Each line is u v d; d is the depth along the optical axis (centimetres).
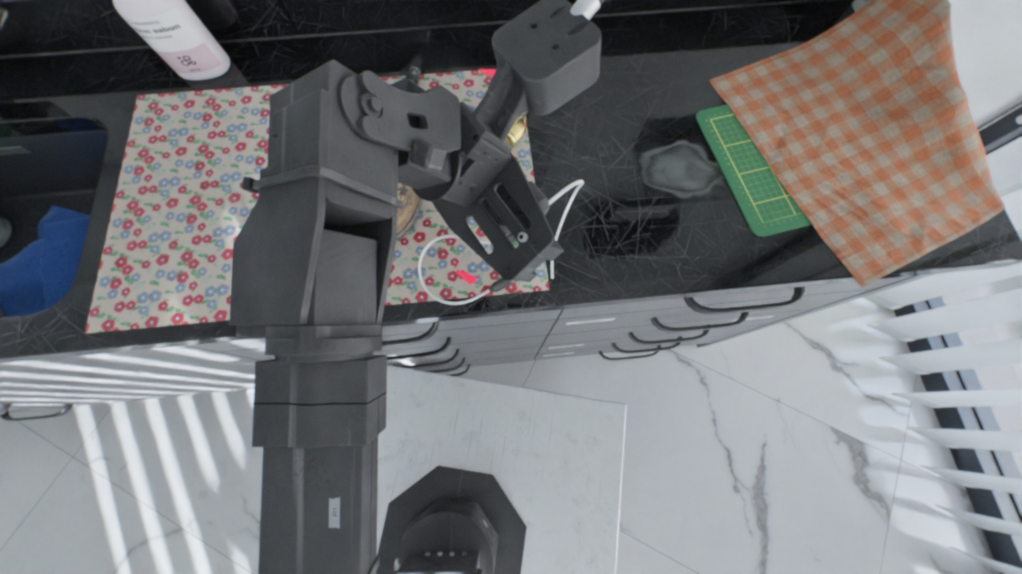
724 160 57.5
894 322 130.3
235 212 54.7
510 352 103.0
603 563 55.6
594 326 79.2
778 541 120.3
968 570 118.4
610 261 53.0
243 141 58.2
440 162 18.7
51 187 73.2
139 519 121.1
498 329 72.4
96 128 61.7
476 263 52.7
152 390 104.2
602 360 136.4
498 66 21.9
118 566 117.4
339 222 18.1
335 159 15.4
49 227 69.0
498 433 60.6
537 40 20.5
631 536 120.5
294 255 15.3
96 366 68.3
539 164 57.4
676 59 63.5
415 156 18.3
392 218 17.8
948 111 54.4
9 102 60.2
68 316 50.3
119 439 127.9
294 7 59.9
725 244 53.8
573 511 57.5
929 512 123.0
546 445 60.2
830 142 58.4
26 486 123.6
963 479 118.4
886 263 53.0
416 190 24.3
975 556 112.9
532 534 56.6
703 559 118.8
